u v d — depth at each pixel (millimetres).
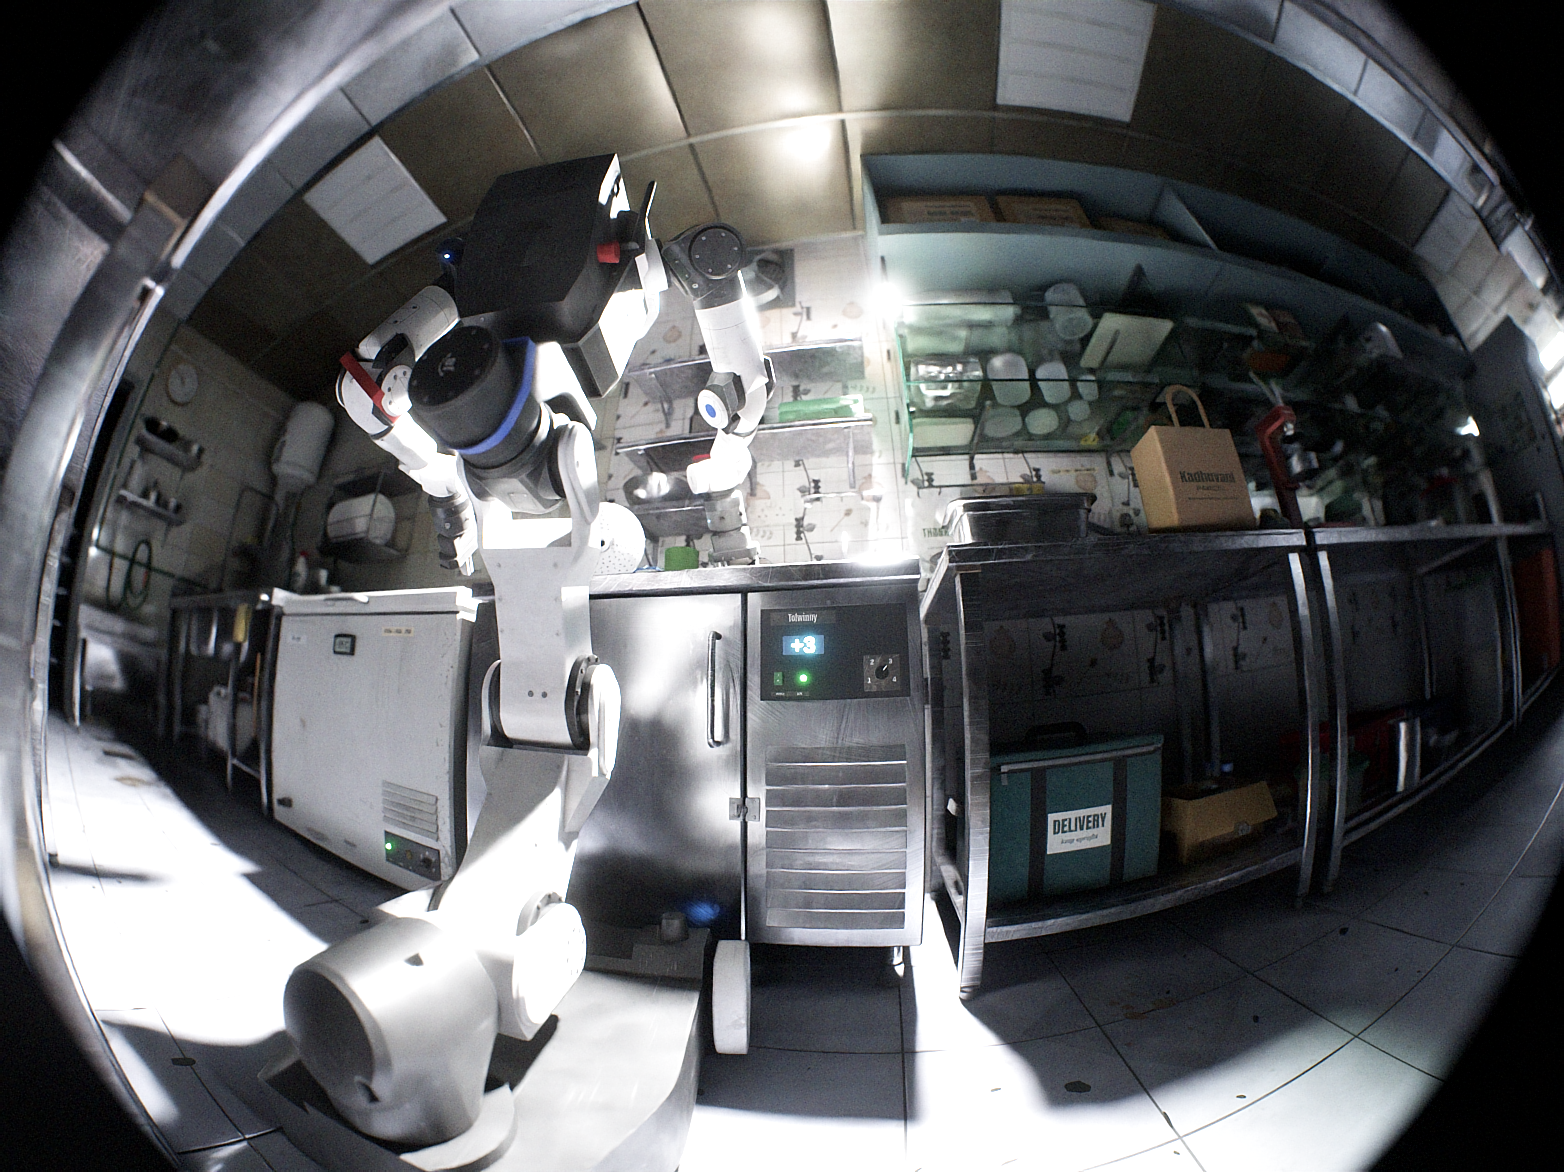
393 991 221
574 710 642
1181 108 1002
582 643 720
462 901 434
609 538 1164
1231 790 789
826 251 2040
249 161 103
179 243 121
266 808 1121
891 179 1703
